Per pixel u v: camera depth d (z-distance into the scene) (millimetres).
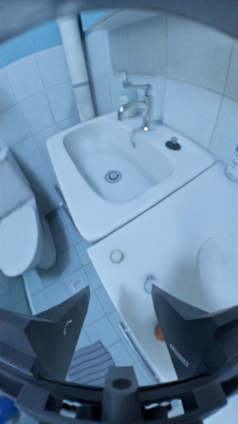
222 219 204
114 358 634
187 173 274
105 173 500
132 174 476
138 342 130
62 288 935
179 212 225
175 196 244
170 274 173
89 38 405
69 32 344
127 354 643
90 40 412
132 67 368
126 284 175
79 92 650
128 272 183
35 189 1078
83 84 614
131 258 194
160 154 339
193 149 324
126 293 168
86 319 801
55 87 634
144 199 248
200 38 131
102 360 625
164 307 77
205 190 244
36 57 430
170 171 316
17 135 707
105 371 577
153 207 237
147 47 259
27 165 897
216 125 256
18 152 789
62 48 461
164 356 114
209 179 259
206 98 235
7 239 695
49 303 872
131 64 361
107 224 229
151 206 242
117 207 245
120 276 182
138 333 137
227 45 98
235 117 197
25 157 847
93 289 919
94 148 564
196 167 283
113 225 227
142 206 240
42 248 768
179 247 192
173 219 219
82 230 228
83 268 1012
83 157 553
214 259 172
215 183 251
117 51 359
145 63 313
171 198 242
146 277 168
